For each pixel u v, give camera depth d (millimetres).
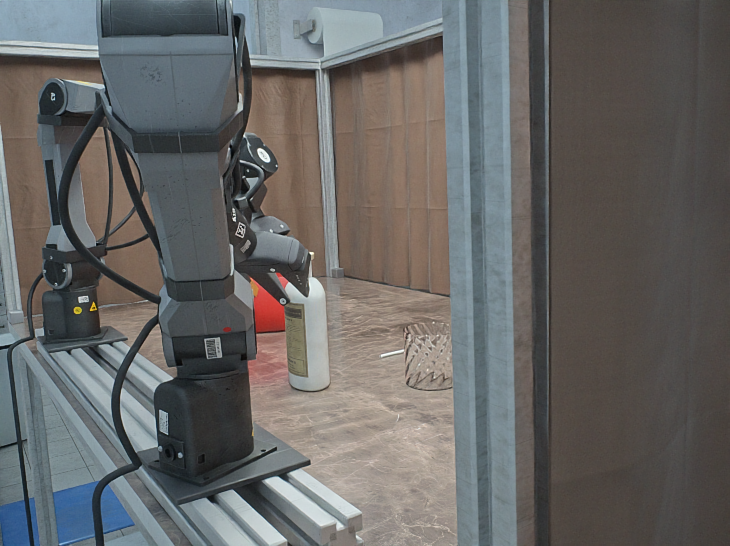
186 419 594
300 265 826
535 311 231
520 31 206
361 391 977
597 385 207
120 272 1771
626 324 208
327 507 564
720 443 269
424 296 1689
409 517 616
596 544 215
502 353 220
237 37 516
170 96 429
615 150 199
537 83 219
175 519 619
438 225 1690
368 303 1632
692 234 241
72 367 1024
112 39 415
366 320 1445
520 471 224
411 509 630
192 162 447
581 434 208
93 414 900
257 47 2228
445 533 586
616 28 194
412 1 2462
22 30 5083
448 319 1418
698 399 257
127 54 415
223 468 618
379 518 616
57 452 3013
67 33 5244
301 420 872
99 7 415
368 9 2371
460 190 228
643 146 204
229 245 562
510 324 216
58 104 1089
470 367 234
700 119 238
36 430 1647
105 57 414
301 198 2053
